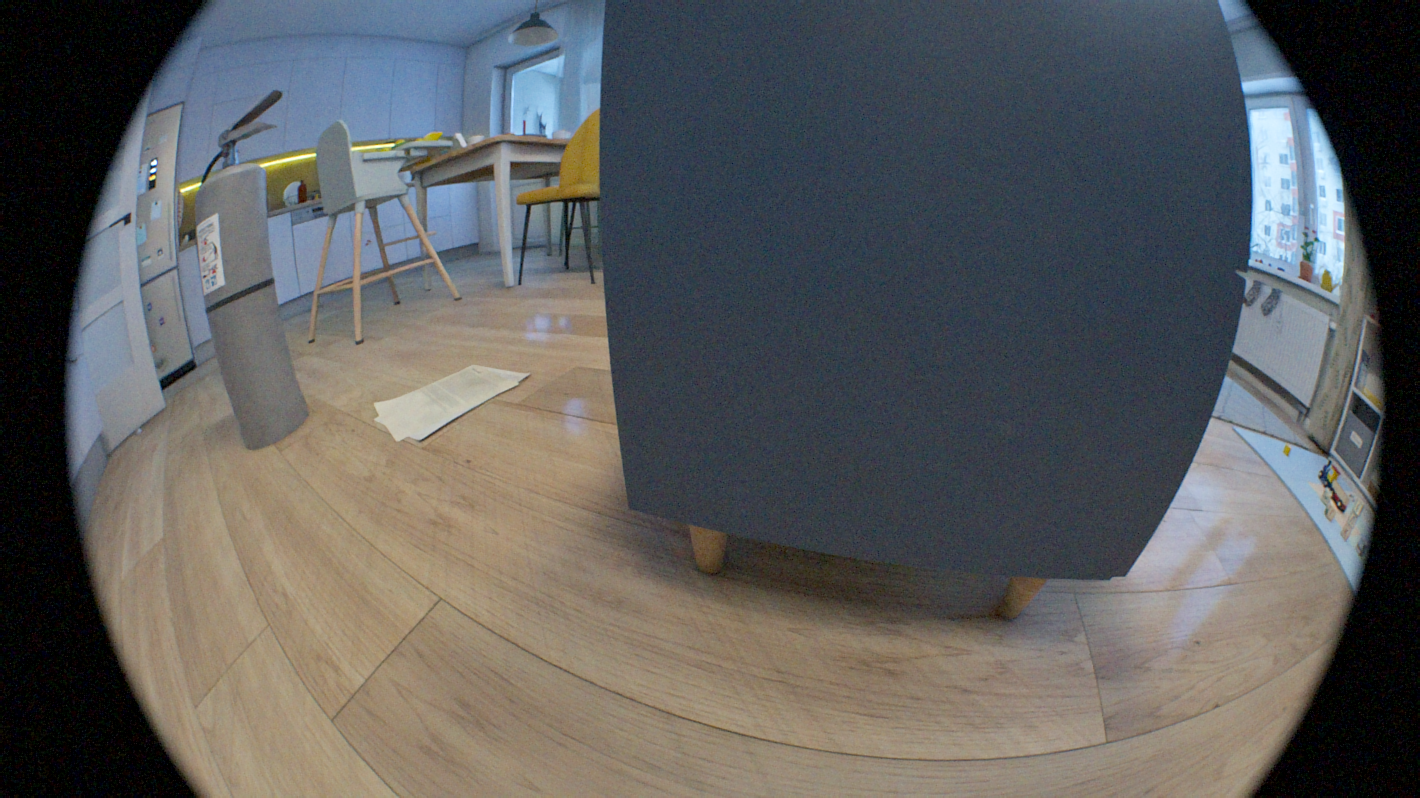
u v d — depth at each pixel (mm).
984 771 179
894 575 379
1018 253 165
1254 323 960
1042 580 271
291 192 1780
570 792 184
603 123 199
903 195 174
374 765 147
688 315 238
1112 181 126
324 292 1145
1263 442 487
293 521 358
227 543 269
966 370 201
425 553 372
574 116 3196
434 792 150
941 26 124
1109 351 164
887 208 180
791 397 240
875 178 175
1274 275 715
